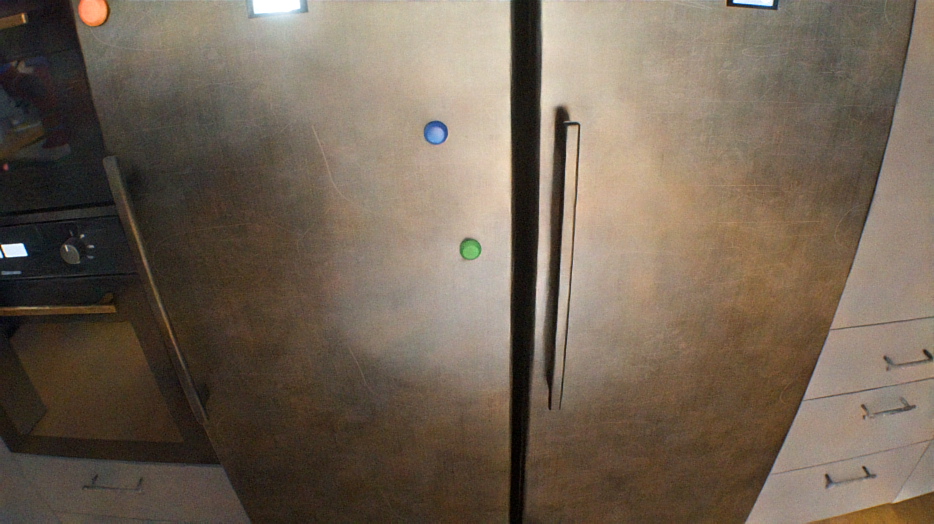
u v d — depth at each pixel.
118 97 0.689
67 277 0.879
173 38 0.658
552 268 0.870
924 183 0.882
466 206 0.807
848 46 0.706
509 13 0.676
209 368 0.934
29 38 0.659
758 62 0.718
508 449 1.072
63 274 0.858
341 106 0.723
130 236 0.741
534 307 0.906
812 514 1.407
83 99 0.715
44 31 0.658
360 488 1.113
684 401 1.040
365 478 1.097
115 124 0.708
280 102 0.714
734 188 0.816
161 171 0.749
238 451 1.045
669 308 0.923
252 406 0.983
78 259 0.820
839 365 1.099
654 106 0.747
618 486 1.161
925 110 0.809
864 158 0.798
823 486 1.336
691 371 1.000
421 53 0.695
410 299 0.882
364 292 0.871
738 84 0.734
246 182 0.768
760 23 0.690
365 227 0.815
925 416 1.234
